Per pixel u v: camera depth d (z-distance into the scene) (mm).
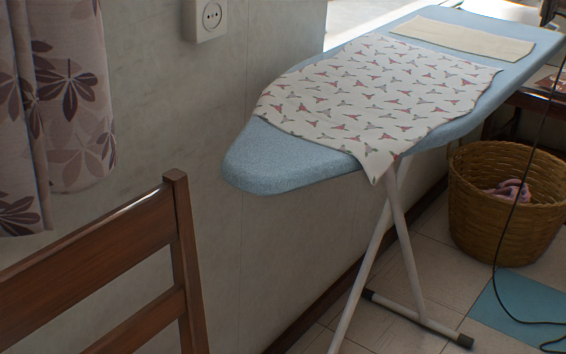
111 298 1063
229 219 1289
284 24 1224
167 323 838
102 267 719
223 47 1092
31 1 666
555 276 2080
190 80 1049
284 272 1584
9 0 599
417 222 2303
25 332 651
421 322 1824
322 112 997
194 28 977
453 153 2169
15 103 630
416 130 958
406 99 1063
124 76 924
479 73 1192
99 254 710
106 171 822
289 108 1002
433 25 1447
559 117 2228
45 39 686
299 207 1535
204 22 981
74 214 932
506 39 1388
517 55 1298
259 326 1566
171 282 1193
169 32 971
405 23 1444
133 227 745
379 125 969
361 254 2005
